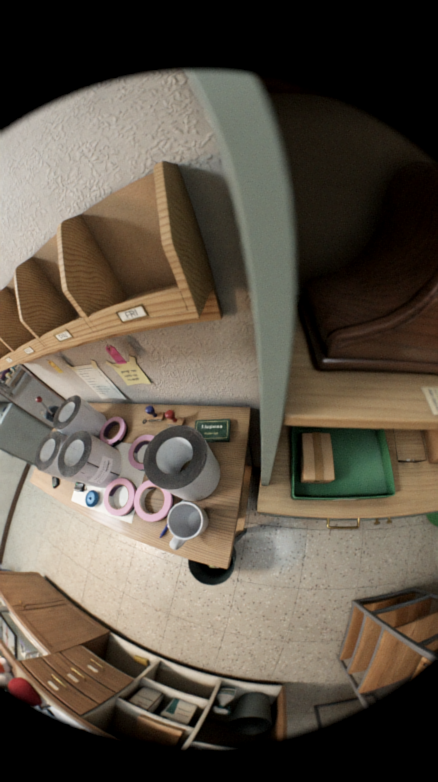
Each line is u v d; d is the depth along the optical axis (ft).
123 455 2.090
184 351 1.526
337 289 0.535
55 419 2.063
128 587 3.470
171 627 2.742
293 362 0.633
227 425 1.863
